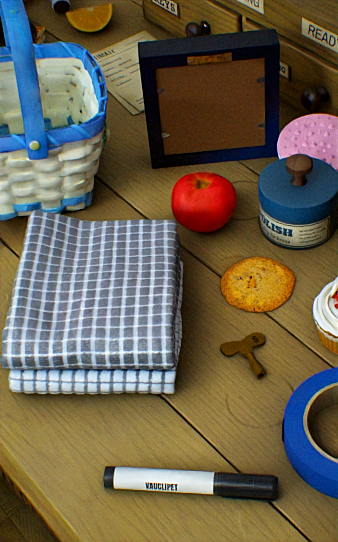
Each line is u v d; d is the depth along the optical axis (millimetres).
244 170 972
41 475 723
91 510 698
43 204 915
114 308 752
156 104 926
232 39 896
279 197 851
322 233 871
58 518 711
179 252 834
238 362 789
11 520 1541
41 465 730
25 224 938
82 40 1185
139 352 728
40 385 755
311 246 878
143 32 1181
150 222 836
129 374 752
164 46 897
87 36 1191
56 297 768
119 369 744
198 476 692
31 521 1537
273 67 903
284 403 754
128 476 698
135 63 1133
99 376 753
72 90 999
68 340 733
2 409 773
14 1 796
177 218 886
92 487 712
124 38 1180
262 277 848
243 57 892
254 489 683
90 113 945
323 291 785
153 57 886
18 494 1547
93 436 746
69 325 744
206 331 816
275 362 785
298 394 729
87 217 938
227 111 941
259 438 732
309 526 674
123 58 1143
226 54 887
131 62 1135
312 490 695
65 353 731
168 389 756
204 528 680
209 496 699
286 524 677
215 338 810
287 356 789
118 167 992
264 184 866
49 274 784
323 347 793
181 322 815
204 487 689
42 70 989
